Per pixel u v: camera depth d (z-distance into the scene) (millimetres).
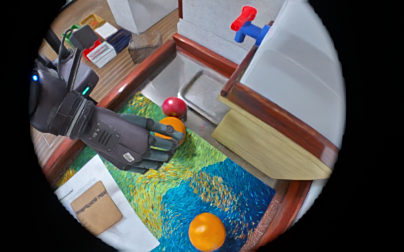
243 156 343
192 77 446
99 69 1619
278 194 320
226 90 188
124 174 342
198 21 415
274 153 227
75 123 160
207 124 400
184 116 411
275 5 255
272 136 193
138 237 280
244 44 379
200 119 407
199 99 433
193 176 342
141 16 1702
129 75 424
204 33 438
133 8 1537
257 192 324
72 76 159
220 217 302
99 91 1488
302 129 143
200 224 250
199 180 338
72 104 156
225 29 380
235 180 337
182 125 338
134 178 339
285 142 183
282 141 187
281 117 152
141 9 1636
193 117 409
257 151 266
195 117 409
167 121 327
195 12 395
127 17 1676
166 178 340
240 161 358
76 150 363
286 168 240
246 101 173
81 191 319
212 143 378
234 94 177
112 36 1695
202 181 337
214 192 327
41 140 1241
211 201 318
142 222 295
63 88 154
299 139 159
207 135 387
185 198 321
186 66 489
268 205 310
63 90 153
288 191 314
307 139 149
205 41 462
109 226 285
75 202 302
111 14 2115
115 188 327
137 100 432
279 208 301
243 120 212
